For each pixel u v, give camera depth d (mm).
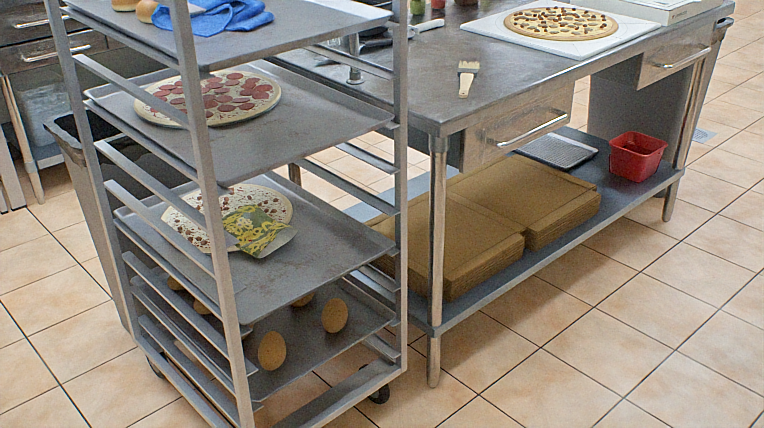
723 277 2614
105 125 2163
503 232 2295
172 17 1153
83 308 2518
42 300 2562
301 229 1871
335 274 1695
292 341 1836
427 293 2112
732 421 2026
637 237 2854
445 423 2036
